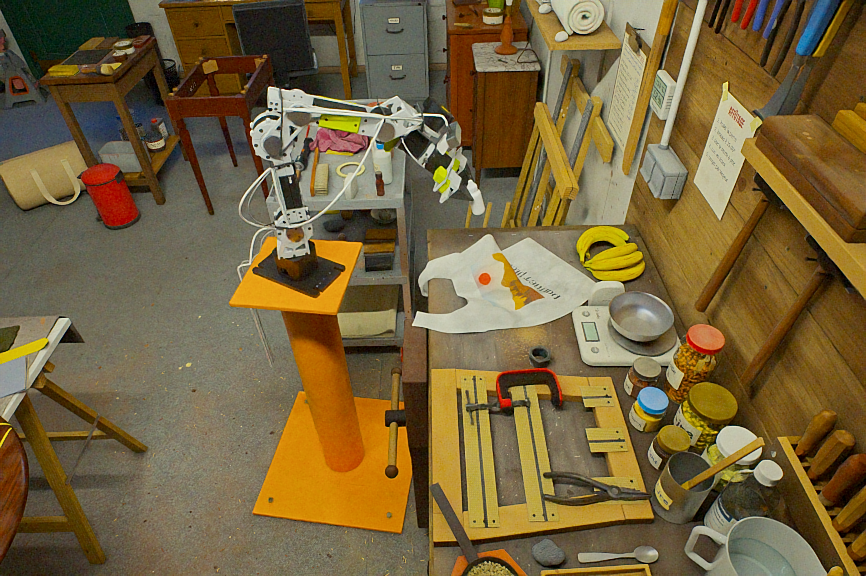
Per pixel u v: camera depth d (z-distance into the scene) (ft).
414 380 3.842
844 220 1.981
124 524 6.070
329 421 5.740
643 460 3.334
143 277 9.190
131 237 10.032
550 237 4.987
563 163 6.732
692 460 3.014
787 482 2.722
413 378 3.856
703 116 3.822
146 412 7.176
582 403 3.653
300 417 7.021
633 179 5.414
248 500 6.253
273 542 5.895
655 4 4.750
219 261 9.454
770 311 3.101
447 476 3.213
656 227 4.697
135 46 10.037
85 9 14.360
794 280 2.884
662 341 3.897
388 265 6.823
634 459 3.262
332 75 15.463
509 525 2.990
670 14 3.914
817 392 2.721
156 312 8.561
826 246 2.057
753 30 3.052
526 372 3.707
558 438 3.462
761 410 3.209
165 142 11.410
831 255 2.032
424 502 5.267
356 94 14.457
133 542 5.920
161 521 6.089
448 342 4.083
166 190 11.194
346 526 5.994
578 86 6.907
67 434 6.201
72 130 9.719
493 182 11.107
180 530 6.010
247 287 4.521
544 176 8.124
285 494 6.255
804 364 2.816
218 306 8.628
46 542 5.933
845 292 2.517
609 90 6.074
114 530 6.021
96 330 8.302
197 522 6.073
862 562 2.346
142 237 10.024
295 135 3.745
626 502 3.063
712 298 3.495
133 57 9.689
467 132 11.541
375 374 7.559
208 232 10.085
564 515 3.023
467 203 10.574
